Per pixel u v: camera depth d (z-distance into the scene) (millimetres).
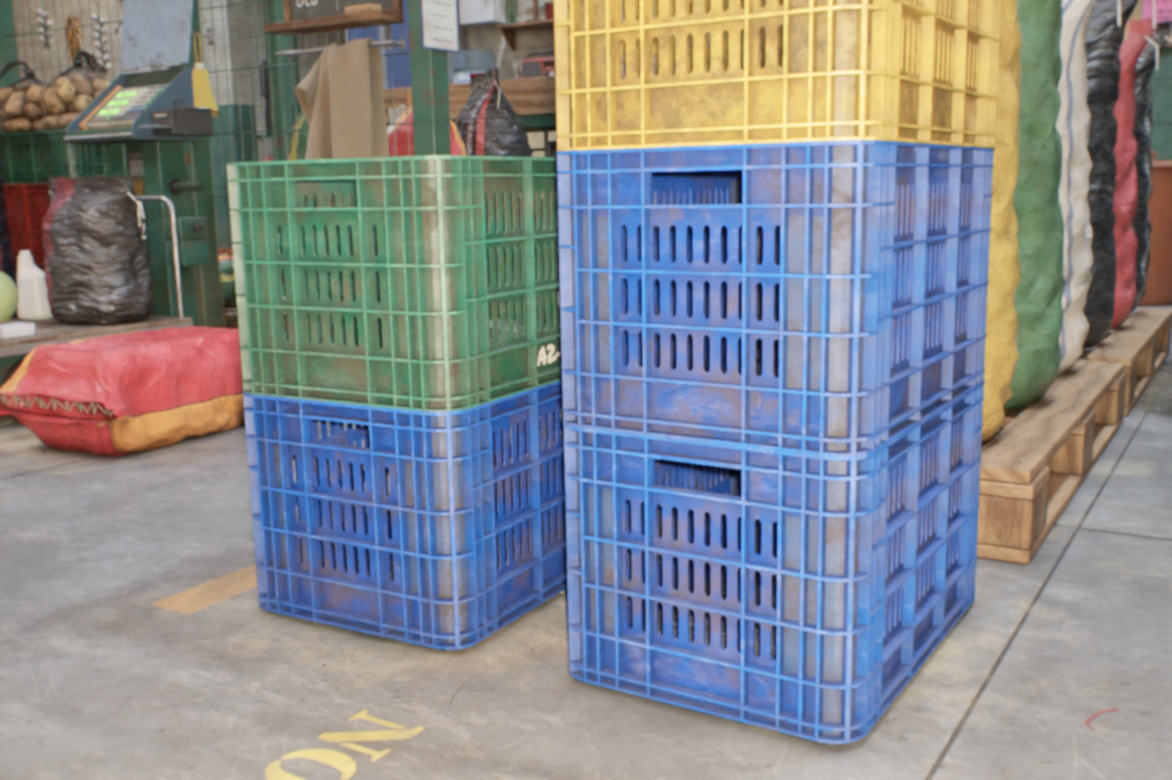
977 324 1434
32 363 2558
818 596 1134
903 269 1196
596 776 1120
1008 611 1524
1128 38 3032
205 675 1371
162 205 3291
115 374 2446
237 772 1140
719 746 1174
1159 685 1295
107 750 1191
